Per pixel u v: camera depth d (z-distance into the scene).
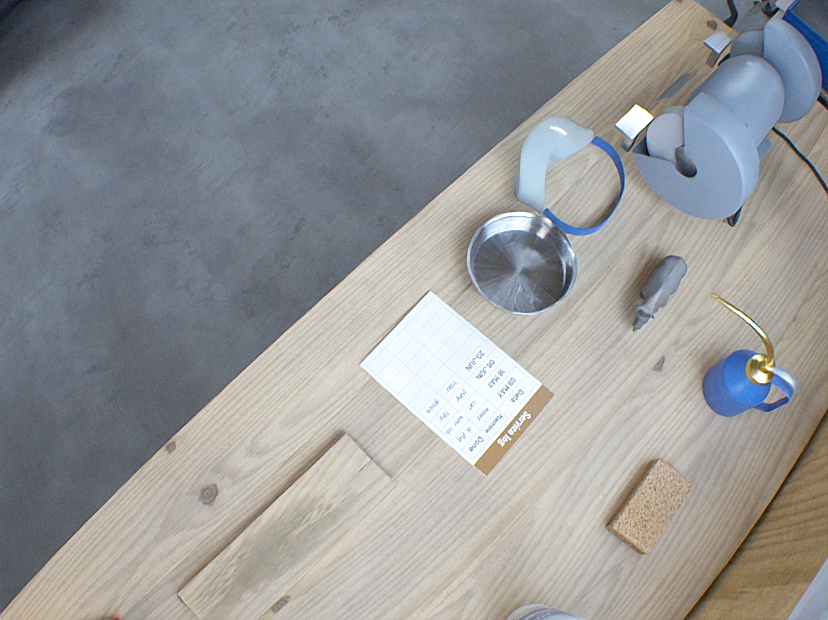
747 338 0.876
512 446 0.818
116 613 0.724
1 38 2.257
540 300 0.874
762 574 0.664
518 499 0.795
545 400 0.835
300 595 0.747
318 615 0.740
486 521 0.785
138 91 2.104
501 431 0.820
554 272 0.889
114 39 2.203
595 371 0.855
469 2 2.269
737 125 0.743
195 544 0.763
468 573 0.763
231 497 0.786
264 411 0.826
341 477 0.781
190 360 1.774
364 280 0.891
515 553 0.772
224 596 0.725
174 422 1.712
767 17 2.355
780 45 0.828
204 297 1.840
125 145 2.022
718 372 0.800
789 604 0.545
